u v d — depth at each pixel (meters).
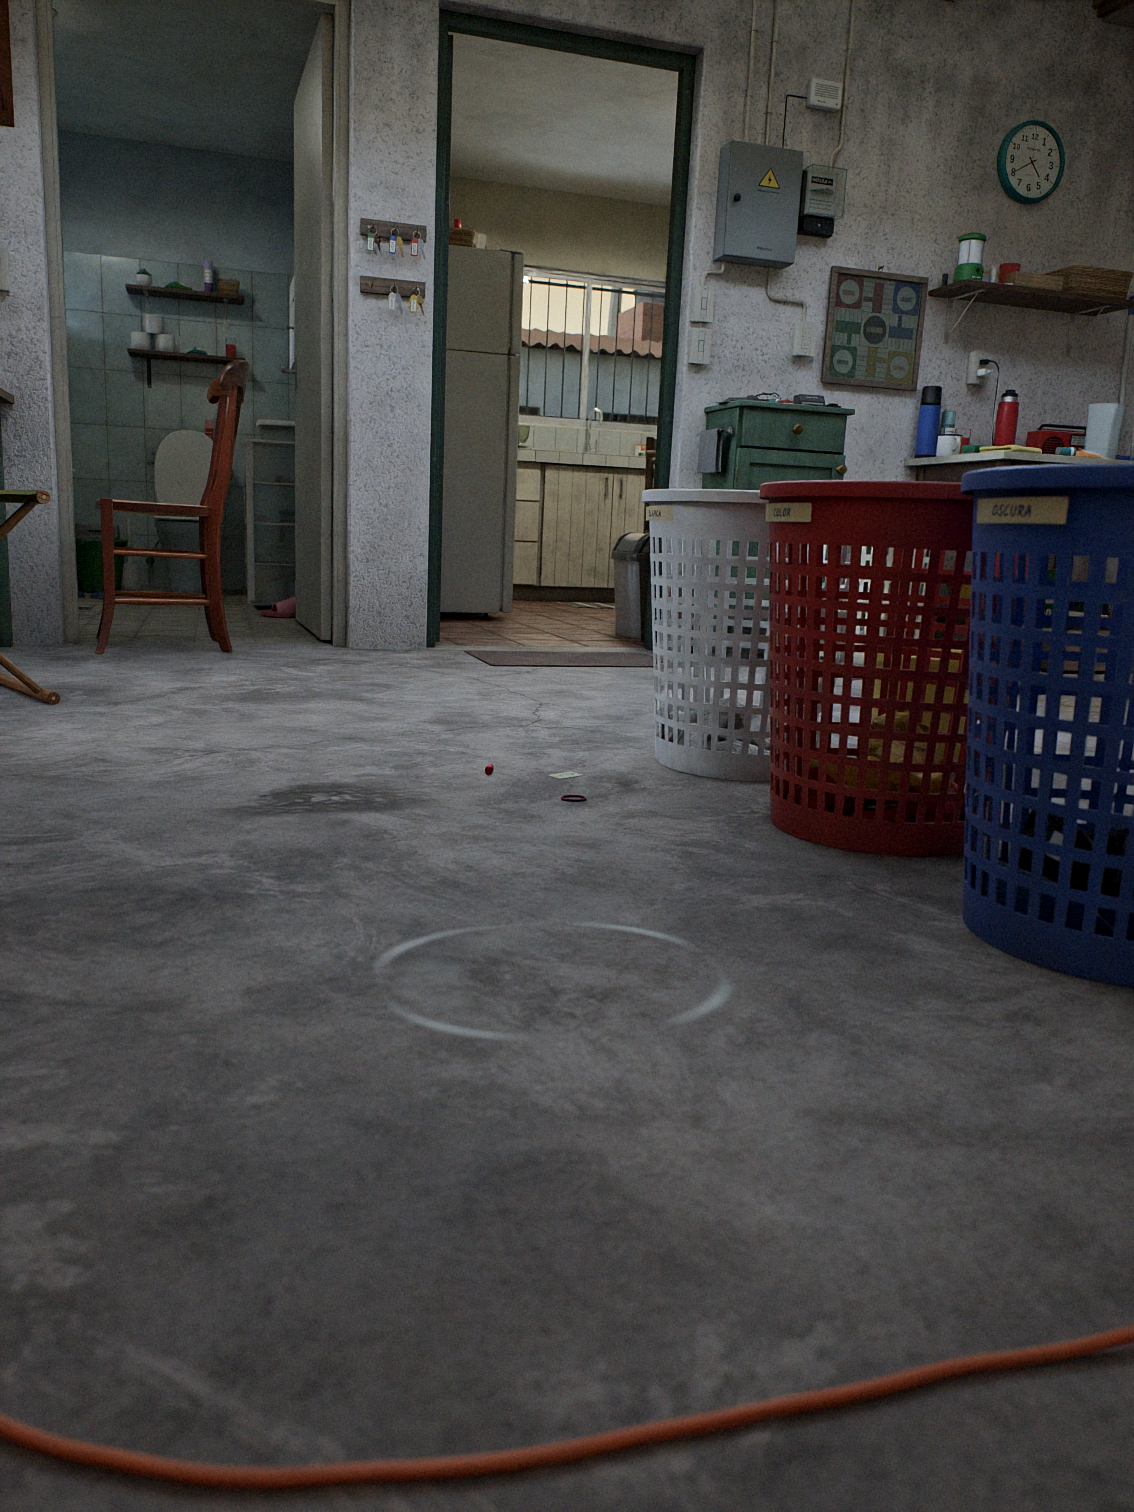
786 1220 0.698
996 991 1.076
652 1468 0.508
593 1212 0.697
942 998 1.054
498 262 4.866
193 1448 0.507
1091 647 1.045
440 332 3.717
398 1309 0.603
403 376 3.644
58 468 3.470
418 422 3.688
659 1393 0.552
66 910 1.183
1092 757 1.366
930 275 4.110
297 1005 0.976
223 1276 0.623
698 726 1.973
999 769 1.155
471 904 1.259
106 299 6.114
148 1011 0.951
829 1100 0.851
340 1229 0.669
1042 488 1.058
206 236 6.198
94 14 4.504
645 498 1.985
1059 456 3.765
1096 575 1.029
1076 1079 0.903
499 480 5.064
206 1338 0.576
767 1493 0.497
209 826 1.529
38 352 3.327
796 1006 1.021
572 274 7.066
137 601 3.383
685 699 1.980
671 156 6.176
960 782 1.513
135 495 6.361
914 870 1.468
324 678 3.028
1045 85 4.087
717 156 3.793
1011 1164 0.773
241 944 1.110
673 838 1.572
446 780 1.871
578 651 4.011
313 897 1.259
